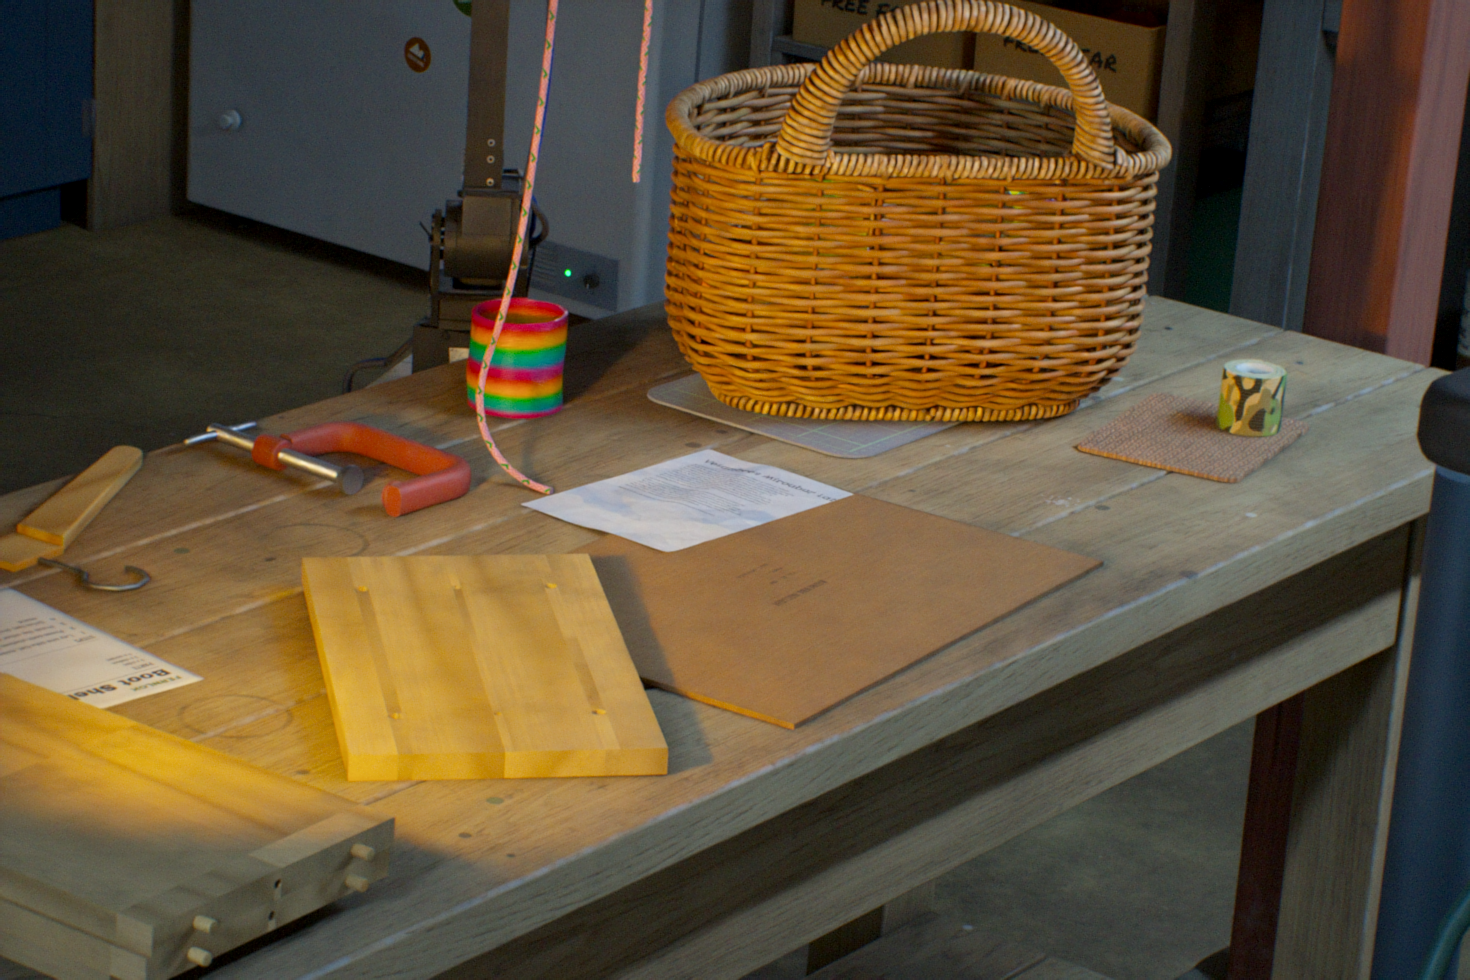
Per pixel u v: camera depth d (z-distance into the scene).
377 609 2.757
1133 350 3.294
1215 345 3.547
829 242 3.176
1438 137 3.648
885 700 2.718
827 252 3.185
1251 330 3.597
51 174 6.459
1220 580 3.024
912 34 3.095
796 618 2.840
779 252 3.180
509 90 6.158
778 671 2.743
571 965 2.595
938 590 2.912
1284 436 3.303
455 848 2.449
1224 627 3.192
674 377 3.357
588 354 3.401
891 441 3.228
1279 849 3.871
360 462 3.103
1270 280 5.378
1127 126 3.331
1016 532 3.054
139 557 2.879
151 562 2.871
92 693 2.638
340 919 2.346
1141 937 4.321
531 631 2.736
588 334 3.455
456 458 3.056
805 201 3.164
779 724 2.664
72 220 6.628
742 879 2.729
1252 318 5.408
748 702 2.687
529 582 2.820
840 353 3.212
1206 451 3.253
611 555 2.935
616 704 2.627
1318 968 3.570
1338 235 3.681
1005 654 2.813
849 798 2.812
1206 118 5.739
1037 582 2.941
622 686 2.656
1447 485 2.577
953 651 2.812
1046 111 3.414
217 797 2.365
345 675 2.647
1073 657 2.876
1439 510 2.587
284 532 2.947
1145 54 5.624
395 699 2.614
